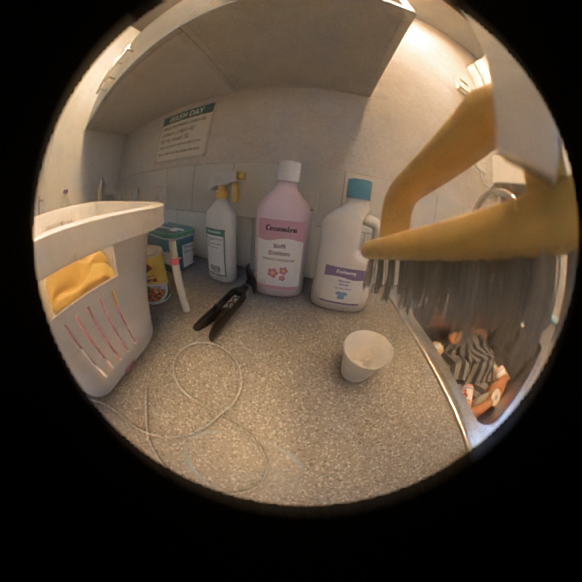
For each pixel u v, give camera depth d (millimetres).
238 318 245
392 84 299
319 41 145
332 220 278
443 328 330
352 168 377
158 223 131
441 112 298
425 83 274
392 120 334
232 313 229
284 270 316
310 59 205
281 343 209
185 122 357
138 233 96
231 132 370
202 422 53
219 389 107
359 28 92
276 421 84
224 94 337
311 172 378
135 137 369
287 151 377
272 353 187
